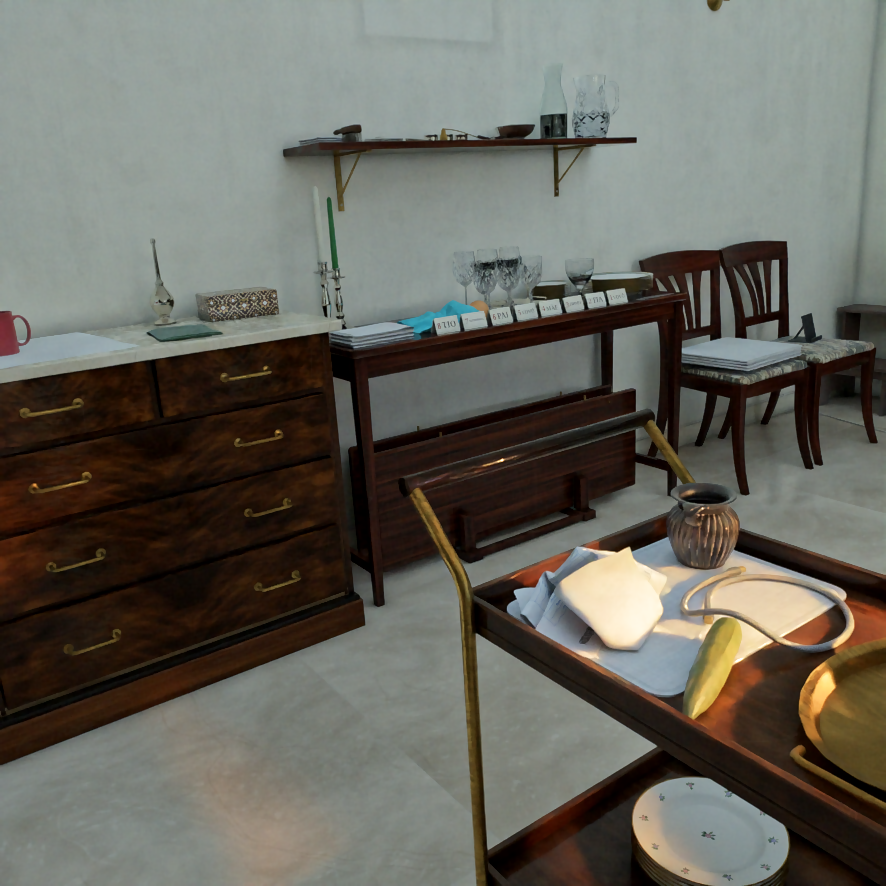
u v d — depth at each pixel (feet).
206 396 6.627
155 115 7.451
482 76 9.377
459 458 9.071
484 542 9.688
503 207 9.918
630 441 10.666
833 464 11.553
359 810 5.543
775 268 13.322
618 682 2.644
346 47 8.370
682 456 12.288
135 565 6.566
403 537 8.840
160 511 6.597
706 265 11.916
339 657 7.427
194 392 6.564
